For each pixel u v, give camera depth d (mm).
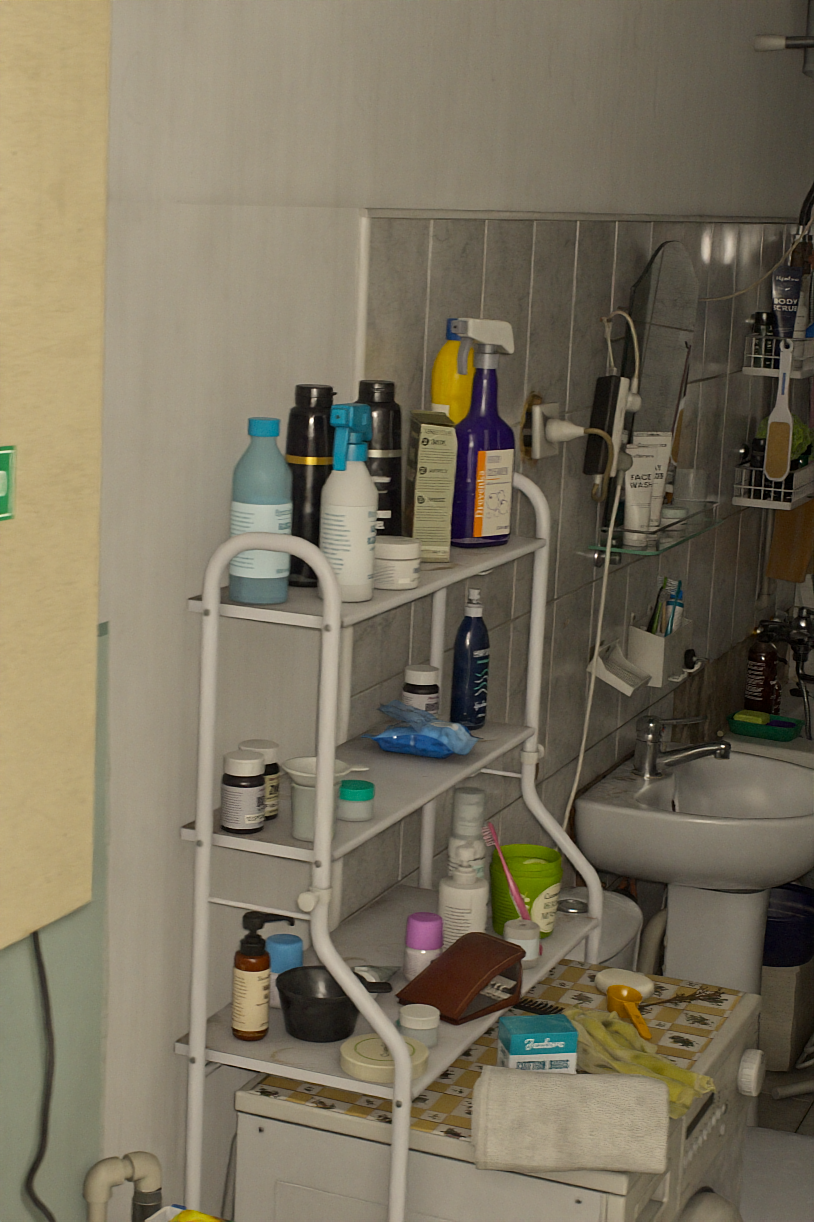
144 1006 2417
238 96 2373
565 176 3407
